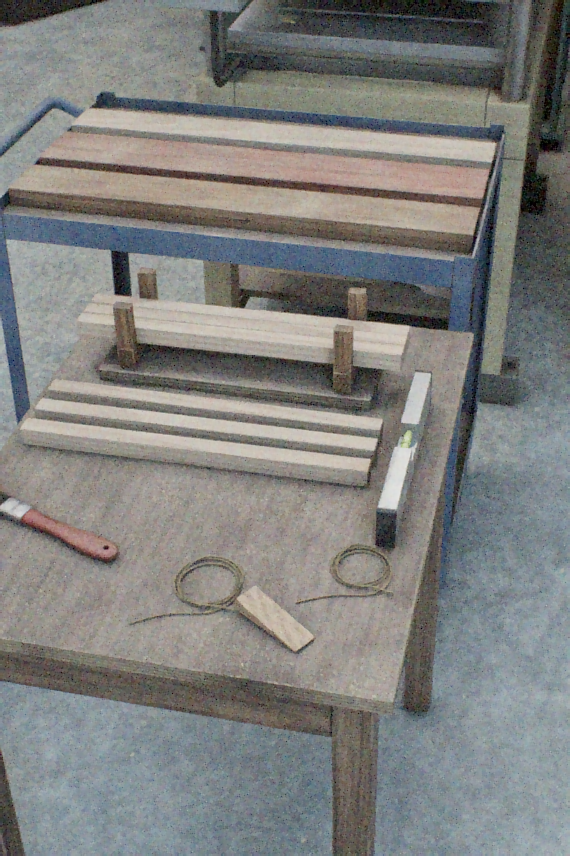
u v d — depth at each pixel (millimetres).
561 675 2272
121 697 1375
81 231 2025
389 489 1434
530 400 3005
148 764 2109
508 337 3245
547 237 3714
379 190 2092
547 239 3703
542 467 2786
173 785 2073
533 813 2025
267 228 2028
